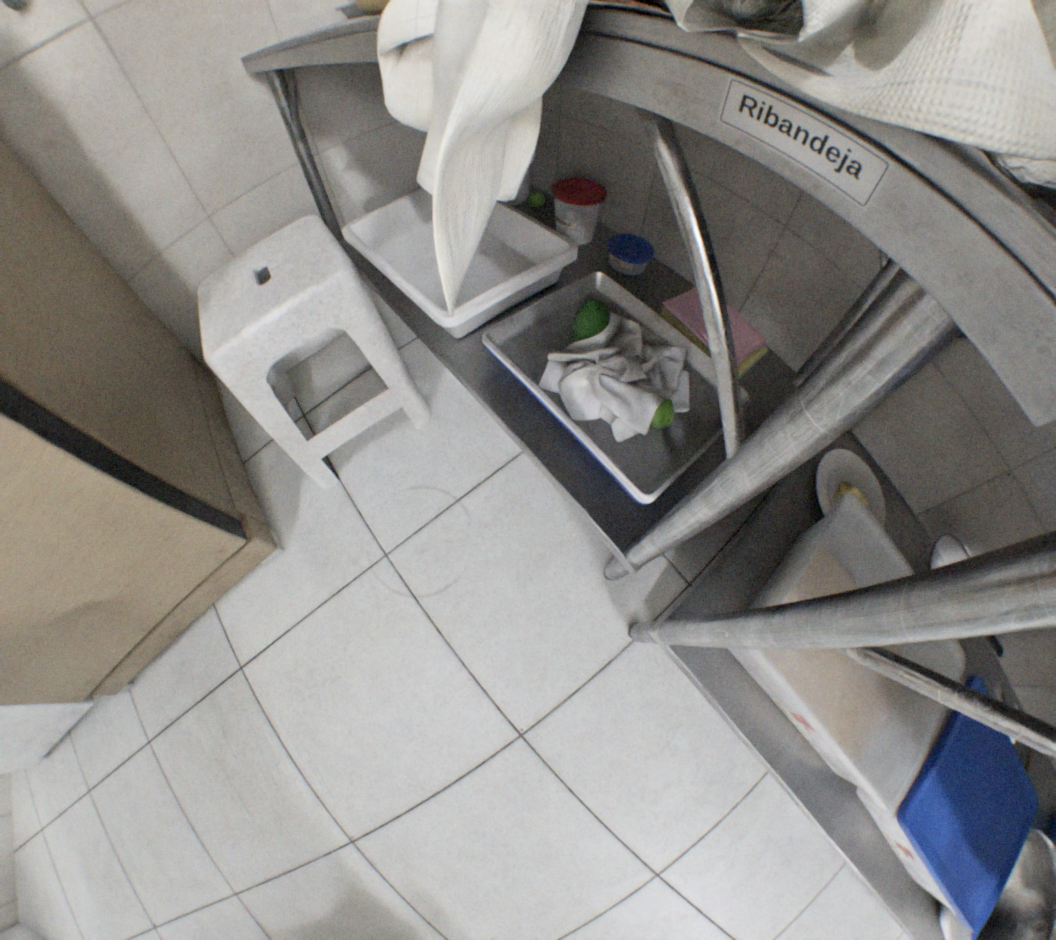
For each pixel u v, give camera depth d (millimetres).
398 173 896
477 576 750
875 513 552
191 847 481
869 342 117
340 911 464
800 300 613
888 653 164
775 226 552
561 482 604
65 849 384
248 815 542
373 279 801
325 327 525
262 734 621
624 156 705
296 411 907
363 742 628
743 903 443
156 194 486
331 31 175
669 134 138
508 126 139
